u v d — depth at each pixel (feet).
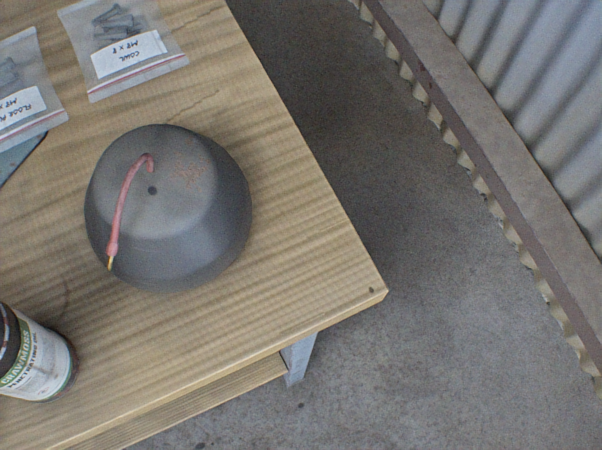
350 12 5.621
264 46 5.433
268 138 1.943
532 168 3.951
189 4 2.129
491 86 4.207
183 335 1.709
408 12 4.371
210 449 4.196
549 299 4.682
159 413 3.398
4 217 1.809
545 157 3.951
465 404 4.385
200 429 4.243
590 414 4.384
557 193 3.984
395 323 4.584
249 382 3.488
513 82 3.887
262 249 1.811
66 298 1.729
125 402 1.633
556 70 3.402
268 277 1.781
